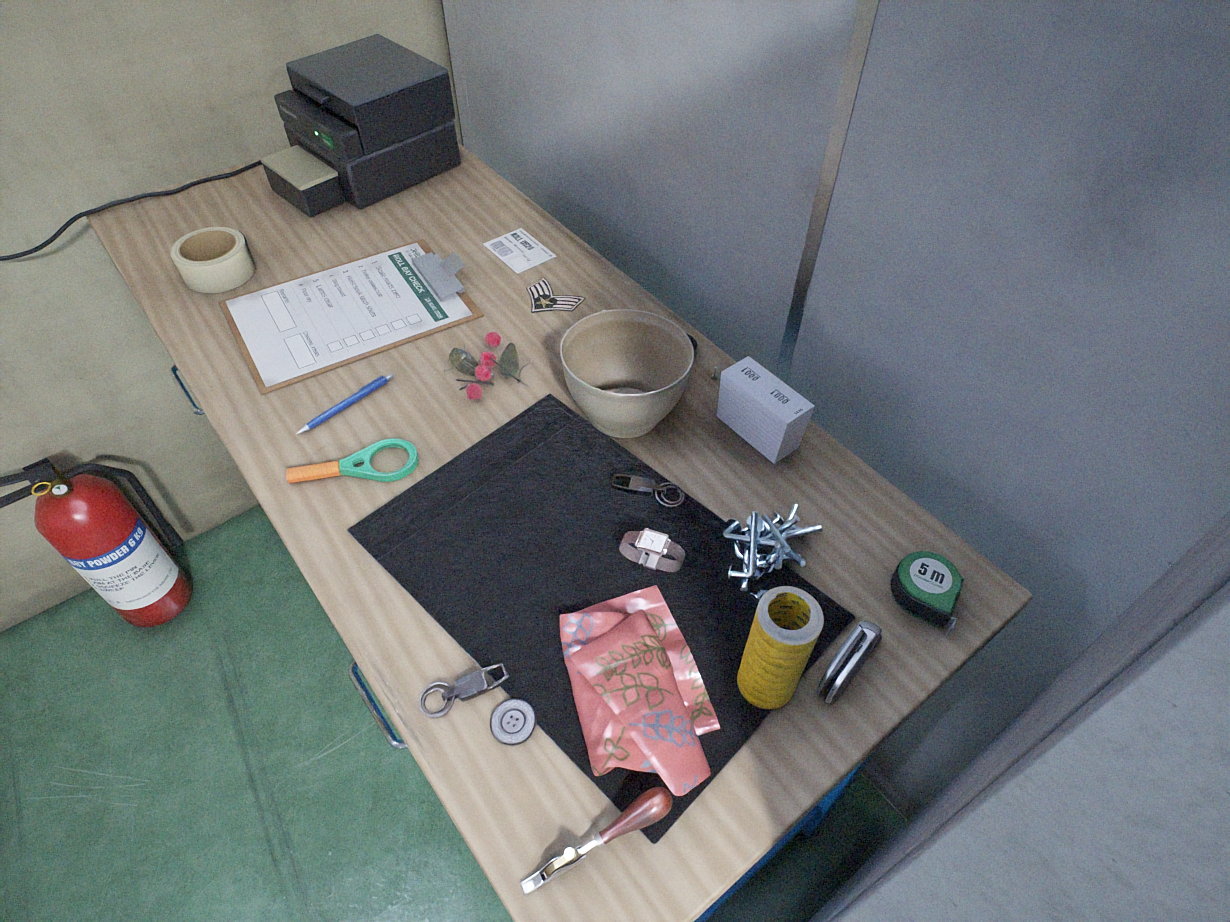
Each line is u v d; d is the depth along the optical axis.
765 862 1.336
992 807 0.335
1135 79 0.639
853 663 0.737
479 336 1.097
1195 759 0.238
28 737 1.607
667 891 0.648
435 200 1.321
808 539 0.884
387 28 1.474
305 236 1.243
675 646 0.781
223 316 1.110
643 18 1.064
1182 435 0.746
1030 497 0.925
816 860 1.495
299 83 1.268
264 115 1.432
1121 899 0.296
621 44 1.125
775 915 1.432
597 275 1.197
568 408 1.004
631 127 1.198
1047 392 0.841
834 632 0.804
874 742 0.735
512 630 0.796
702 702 0.748
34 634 1.757
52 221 1.324
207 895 1.429
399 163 1.298
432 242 1.242
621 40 1.121
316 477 0.914
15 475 1.428
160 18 1.245
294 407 0.997
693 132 1.092
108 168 1.328
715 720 0.737
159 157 1.366
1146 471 0.793
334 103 1.221
